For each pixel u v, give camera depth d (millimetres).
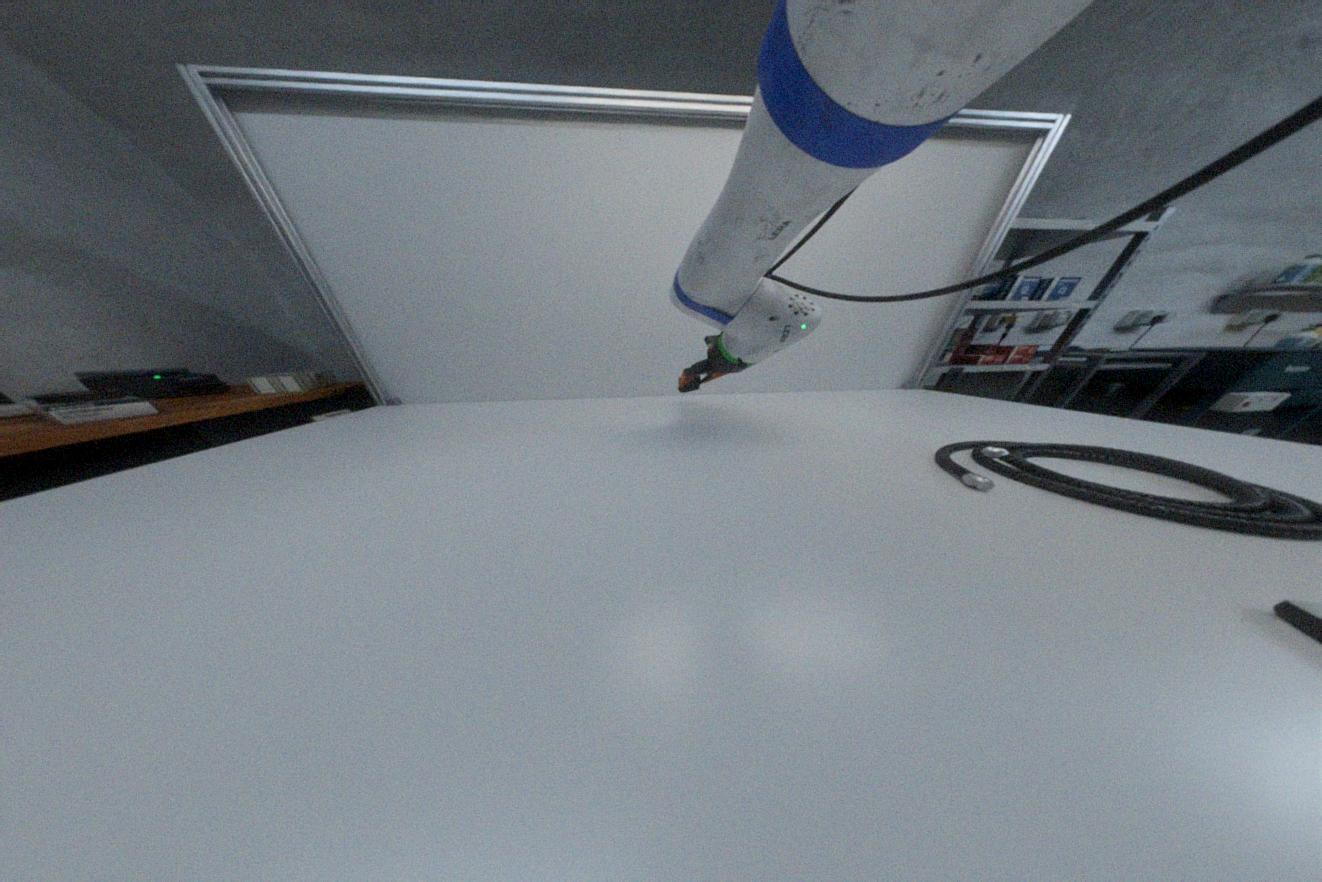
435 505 309
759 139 167
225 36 737
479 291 739
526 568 219
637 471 384
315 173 598
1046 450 406
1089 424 560
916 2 96
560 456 440
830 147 147
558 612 182
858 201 710
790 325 376
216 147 934
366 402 1039
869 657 154
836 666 150
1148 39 847
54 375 770
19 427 484
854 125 136
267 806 107
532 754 119
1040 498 304
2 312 710
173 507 313
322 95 536
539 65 819
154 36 731
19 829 102
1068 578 202
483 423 638
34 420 534
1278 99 1007
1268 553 222
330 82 522
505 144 601
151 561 233
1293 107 1035
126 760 119
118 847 98
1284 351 1212
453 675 148
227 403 677
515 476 375
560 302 770
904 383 1000
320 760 118
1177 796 106
